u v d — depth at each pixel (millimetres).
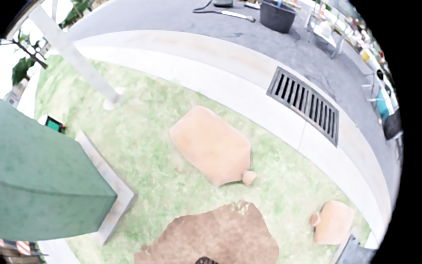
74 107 1106
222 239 561
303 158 589
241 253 516
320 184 513
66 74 1538
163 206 674
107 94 860
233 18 1128
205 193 658
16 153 195
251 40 940
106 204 614
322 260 330
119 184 700
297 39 890
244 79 810
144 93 924
